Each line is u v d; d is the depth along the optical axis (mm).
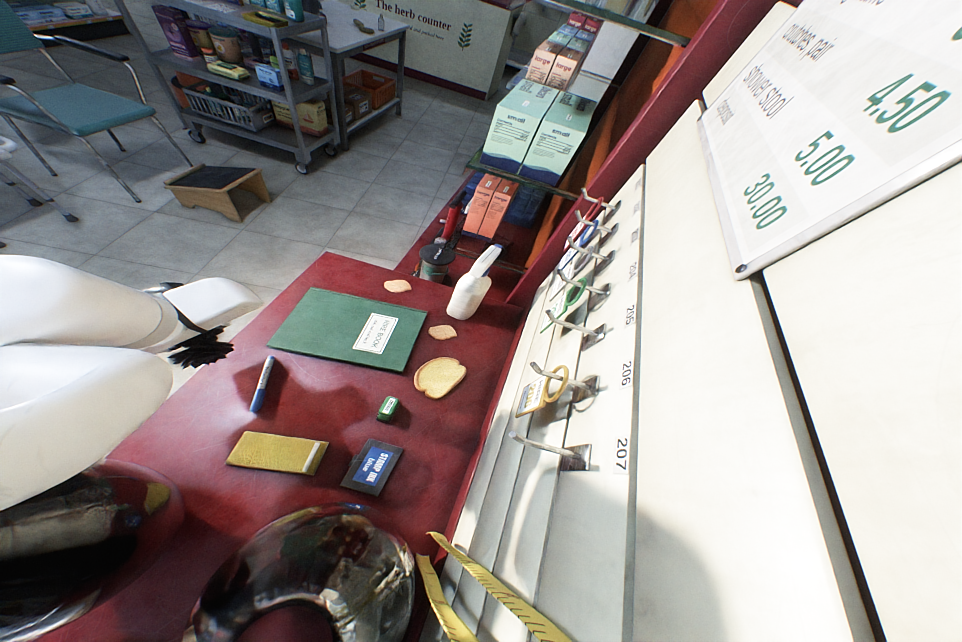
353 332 731
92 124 1550
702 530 142
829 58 205
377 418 630
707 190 275
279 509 533
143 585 452
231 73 1841
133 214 1824
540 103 595
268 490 545
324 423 624
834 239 149
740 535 127
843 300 133
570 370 366
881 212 136
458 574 387
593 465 239
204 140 2277
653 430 199
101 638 418
